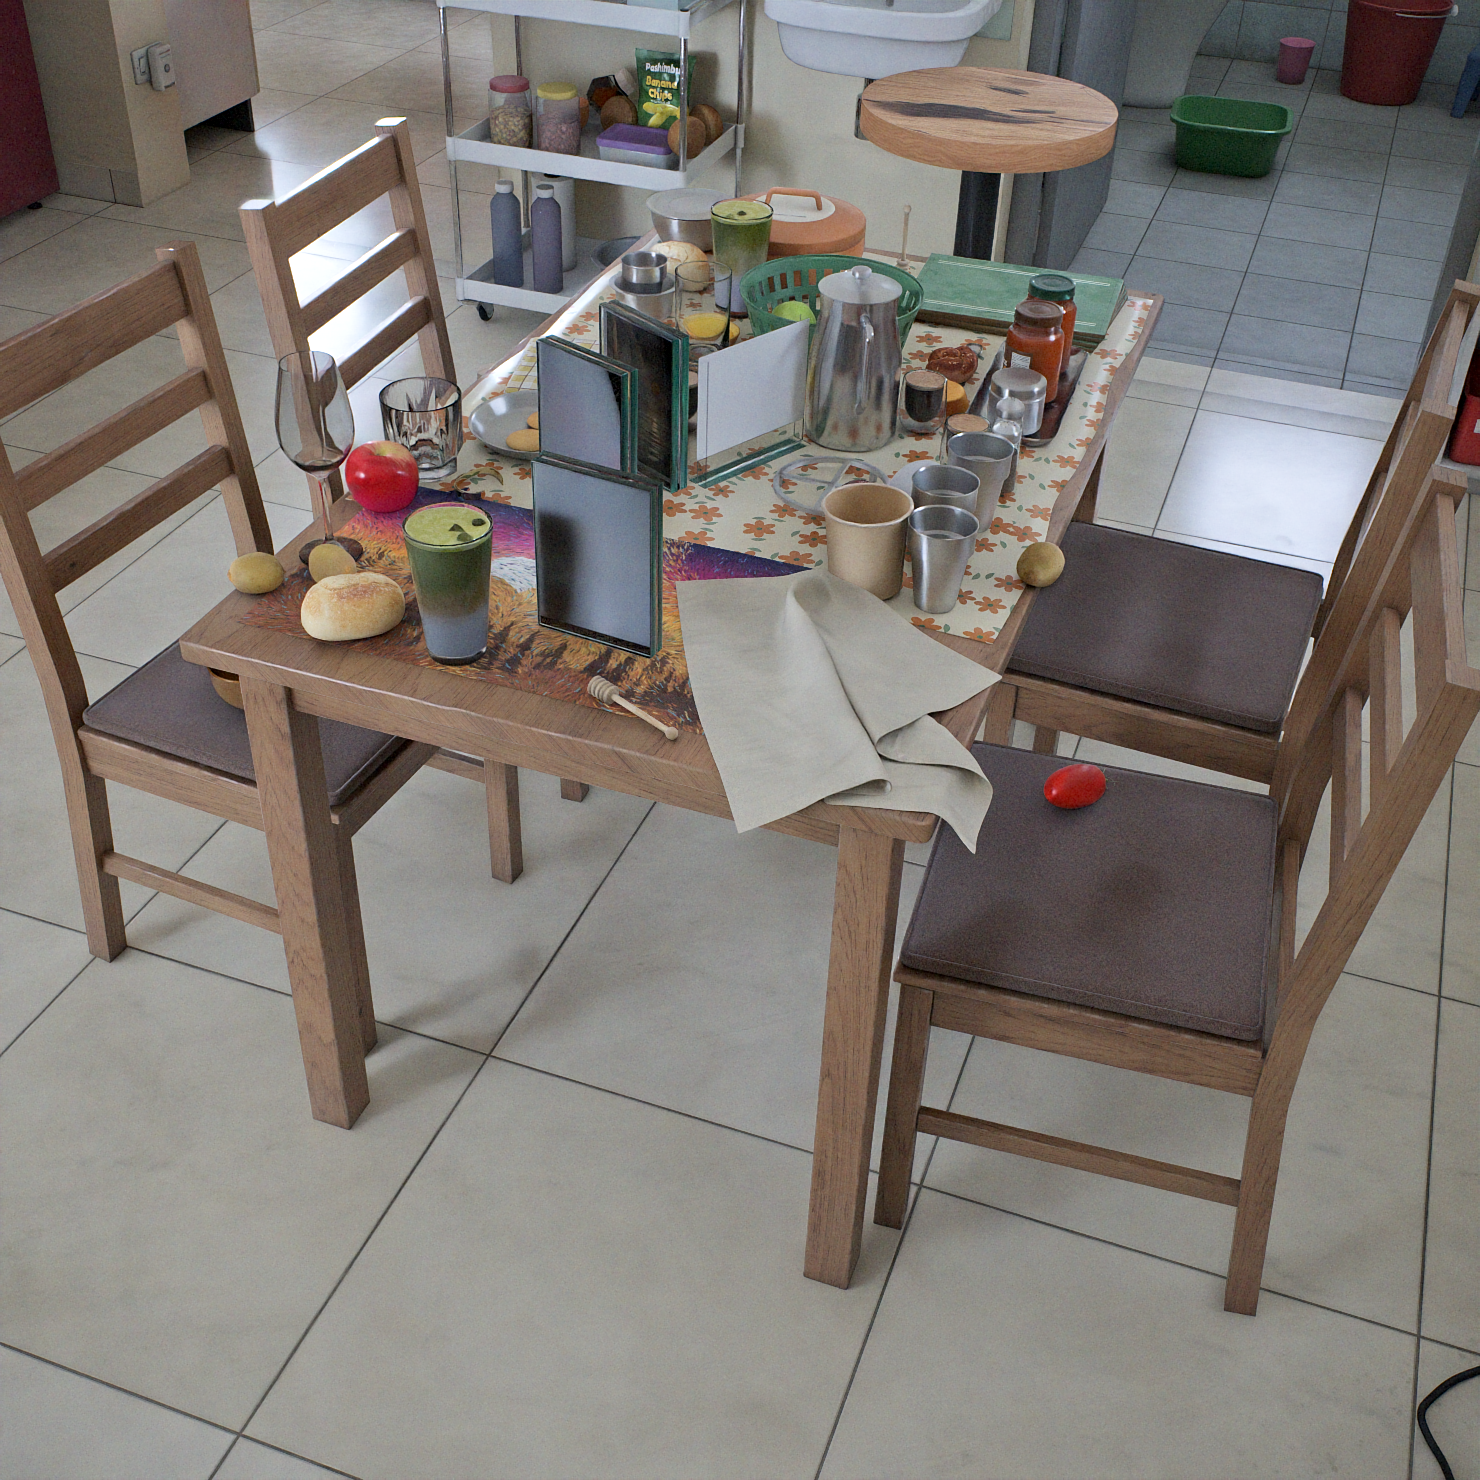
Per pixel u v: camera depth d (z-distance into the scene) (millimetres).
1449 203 5209
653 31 3692
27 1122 2254
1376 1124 2314
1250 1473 1908
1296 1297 2092
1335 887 1717
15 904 2583
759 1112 2301
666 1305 2059
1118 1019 1868
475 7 3798
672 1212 2167
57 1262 2084
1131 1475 1902
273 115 5568
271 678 1787
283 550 1955
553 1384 1972
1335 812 1863
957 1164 2240
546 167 3949
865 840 1684
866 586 1880
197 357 2336
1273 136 5228
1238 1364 2017
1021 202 4150
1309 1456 1926
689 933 2573
